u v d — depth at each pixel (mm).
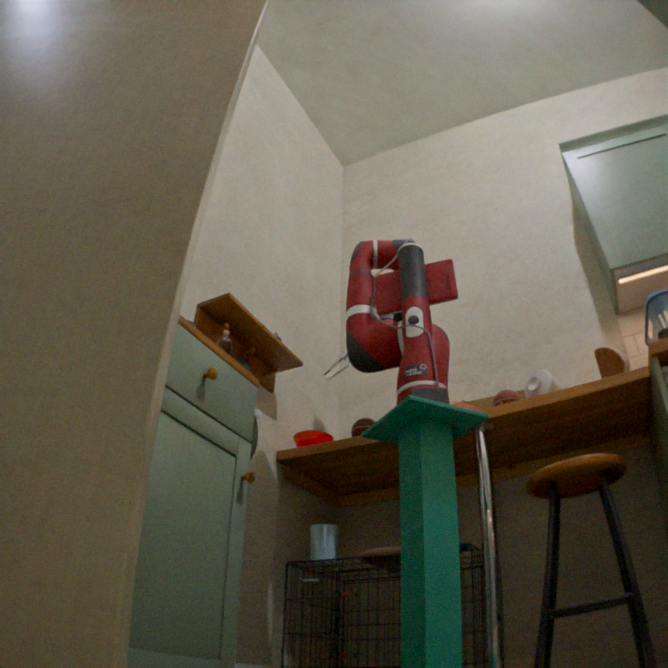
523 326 2299
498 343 2318
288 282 2423
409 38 2766
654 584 1462
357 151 3459
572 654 1462
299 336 2383
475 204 2820
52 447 265
